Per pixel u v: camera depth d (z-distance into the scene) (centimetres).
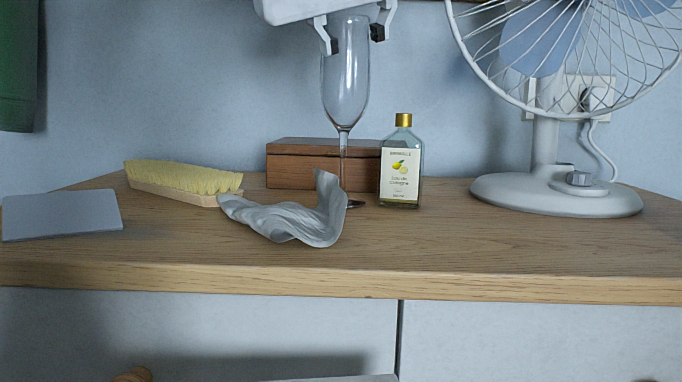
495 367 37.5
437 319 36.7
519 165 81.9
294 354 37.5
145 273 35.4
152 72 79.4
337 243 41.5
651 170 81.8
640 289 35.2
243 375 38.0
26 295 36.8
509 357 37.3
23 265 35.4
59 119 81.3
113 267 35.4
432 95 79.6
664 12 76.4
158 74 79.5
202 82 79.7
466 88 79.3
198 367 37.9
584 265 37.4
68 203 43.9
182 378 38.1
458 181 76.1
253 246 40.0
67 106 80.8
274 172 65.0
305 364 37.7
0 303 37.0
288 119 80.8
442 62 78.5
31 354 37.9
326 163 64.1
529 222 50.7
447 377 37.8
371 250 39.8
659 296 35.3
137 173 61.5
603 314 36.5
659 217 54.7
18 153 82.6
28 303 36.9
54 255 36.3
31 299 36.9
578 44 77.6
